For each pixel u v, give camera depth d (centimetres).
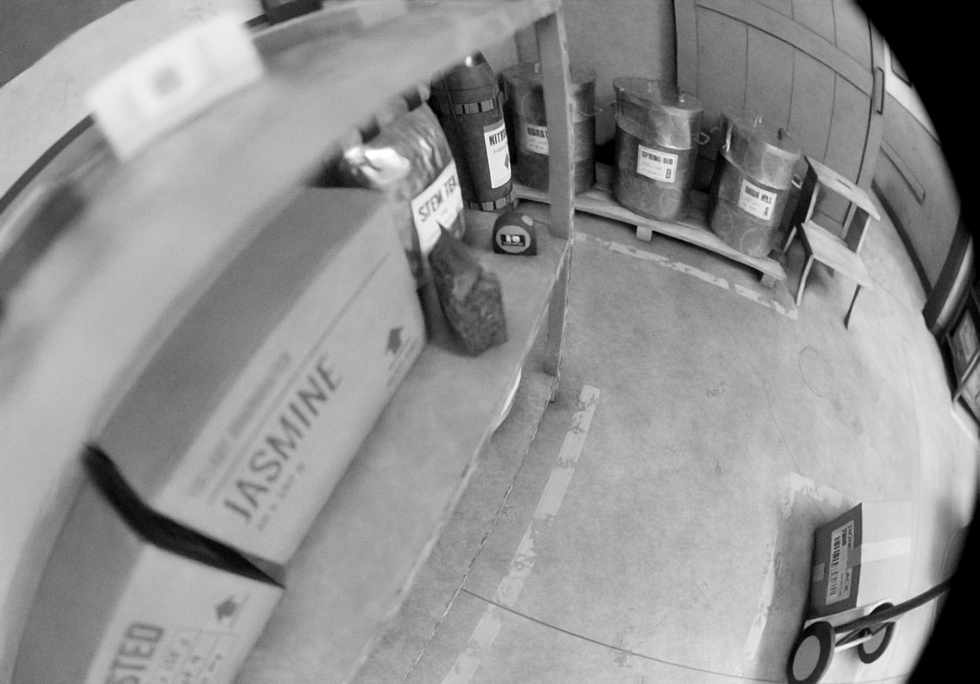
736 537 71.3
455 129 93.6
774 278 99.6
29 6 14.1
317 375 39.9
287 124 12.0
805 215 83.7
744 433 84.4
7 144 24.6
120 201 11.5
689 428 91.4
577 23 107.9
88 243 10.2
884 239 87.4
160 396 31.6
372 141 44.8
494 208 112.7
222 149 10.5
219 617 33.6
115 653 22.0
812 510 63.3
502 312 49.8
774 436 79.8
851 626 26.3
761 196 84.4
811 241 80.8
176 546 30.5
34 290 10.3
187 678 30.2
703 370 98.4
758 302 103.0
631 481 89.7
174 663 28.4
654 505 84.5
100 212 11.9
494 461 89.7
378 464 50.1
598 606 76.0
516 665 73.7
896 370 61.0
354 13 21.0
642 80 99.7
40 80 23.9
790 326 93.9
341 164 45.2
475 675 74.7
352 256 38.4
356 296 41.1
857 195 55.8
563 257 62.2
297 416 39.2
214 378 30.9
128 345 10.0
